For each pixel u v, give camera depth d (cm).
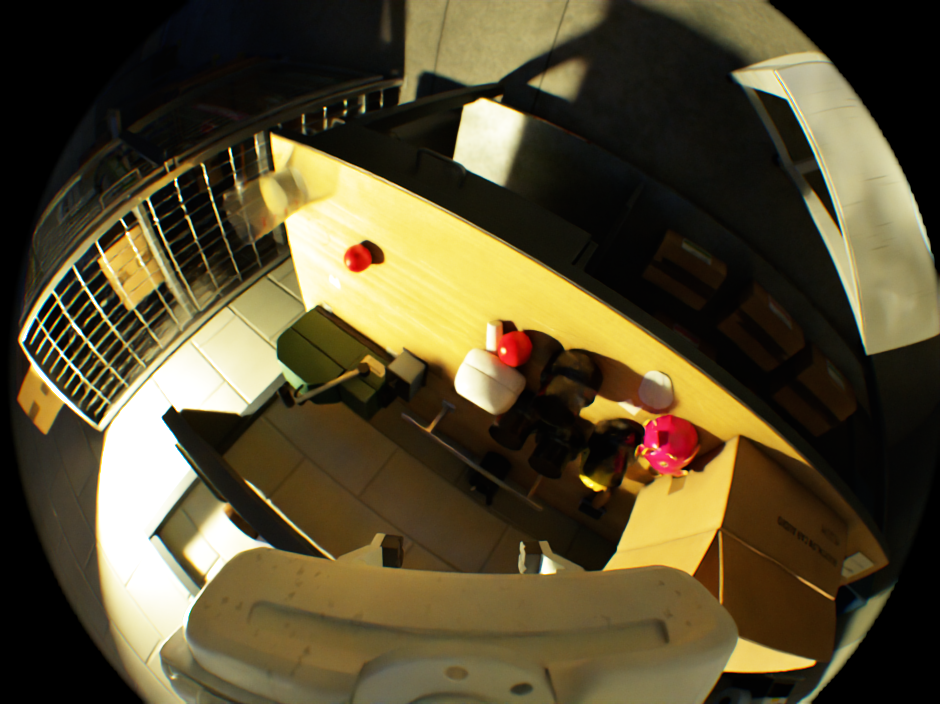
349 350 90.9
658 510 57.8
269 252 136.4
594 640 9.5
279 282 129.3
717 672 6.7
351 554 15.3
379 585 12.0
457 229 51.6
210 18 112.2
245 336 114.5
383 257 66.1
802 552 36.9
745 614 28.0
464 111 103.2
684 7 53.0
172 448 88.7
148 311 109.5
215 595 9.0
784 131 64.3
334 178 57.2
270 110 85.4
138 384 92.2
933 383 52.2
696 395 47.6
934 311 11.6
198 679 5.8
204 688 5.5
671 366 47.0
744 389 44.7
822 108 13.4
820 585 33.6
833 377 79.6
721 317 97.7
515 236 50.1
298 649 7.8
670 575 12.5
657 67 75.3
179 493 79.0
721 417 47.2
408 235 58.2
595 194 102.2
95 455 76.7
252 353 111.9
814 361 80.8
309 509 91.8
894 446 86.8
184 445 64.8
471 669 7.3
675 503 53.7
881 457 54.7
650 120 89.9
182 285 119.2
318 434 103.5
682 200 87.5
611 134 100.8
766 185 80.7
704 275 91.3
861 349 82.1
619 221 82.8
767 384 107.9
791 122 60.3
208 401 99.7
